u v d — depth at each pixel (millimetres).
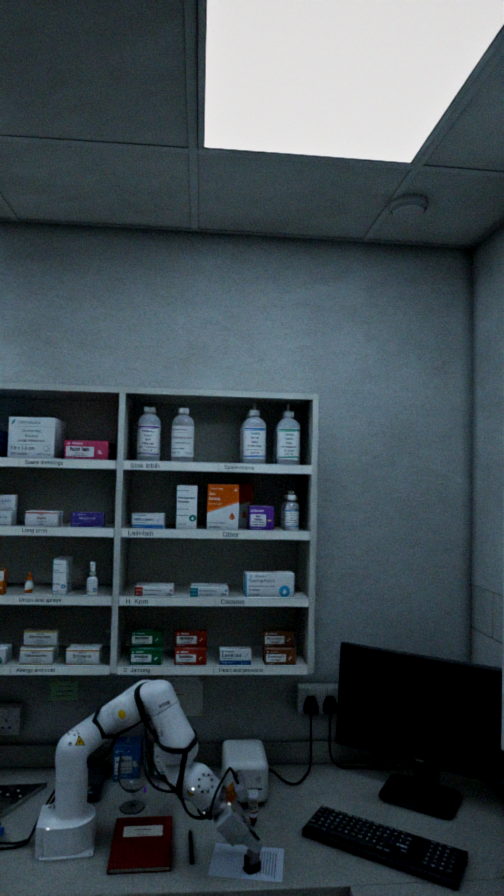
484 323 1974
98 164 1572
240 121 1354
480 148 1449
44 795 1685
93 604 1685
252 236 2007
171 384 1958
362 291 2032
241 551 1944
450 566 2012
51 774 1806
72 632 1883
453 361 2049
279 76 1197
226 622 1928
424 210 1730
